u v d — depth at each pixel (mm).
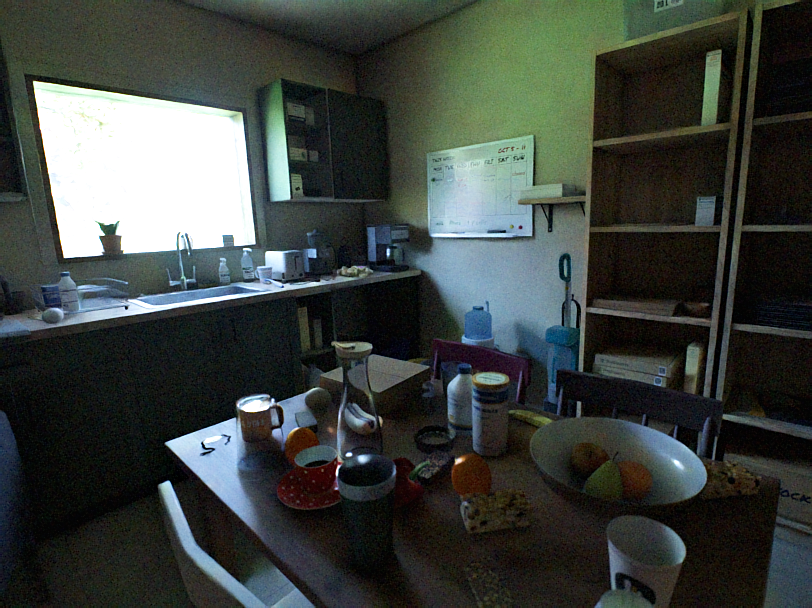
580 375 1163
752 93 1450
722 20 1473
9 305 1766
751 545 651
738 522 702
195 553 560
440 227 2991
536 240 2525
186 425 2089
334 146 2876
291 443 890
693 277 1983
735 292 1601
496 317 2810
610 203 2075
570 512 746
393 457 945
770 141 1713
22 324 1711
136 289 2392
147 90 2315
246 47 2686
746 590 573
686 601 562
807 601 1354
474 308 2589
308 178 3094
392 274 2966
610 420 881
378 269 3102
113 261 2297
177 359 2026
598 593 581
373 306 3590
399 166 3176
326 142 2885
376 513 609
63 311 1849
